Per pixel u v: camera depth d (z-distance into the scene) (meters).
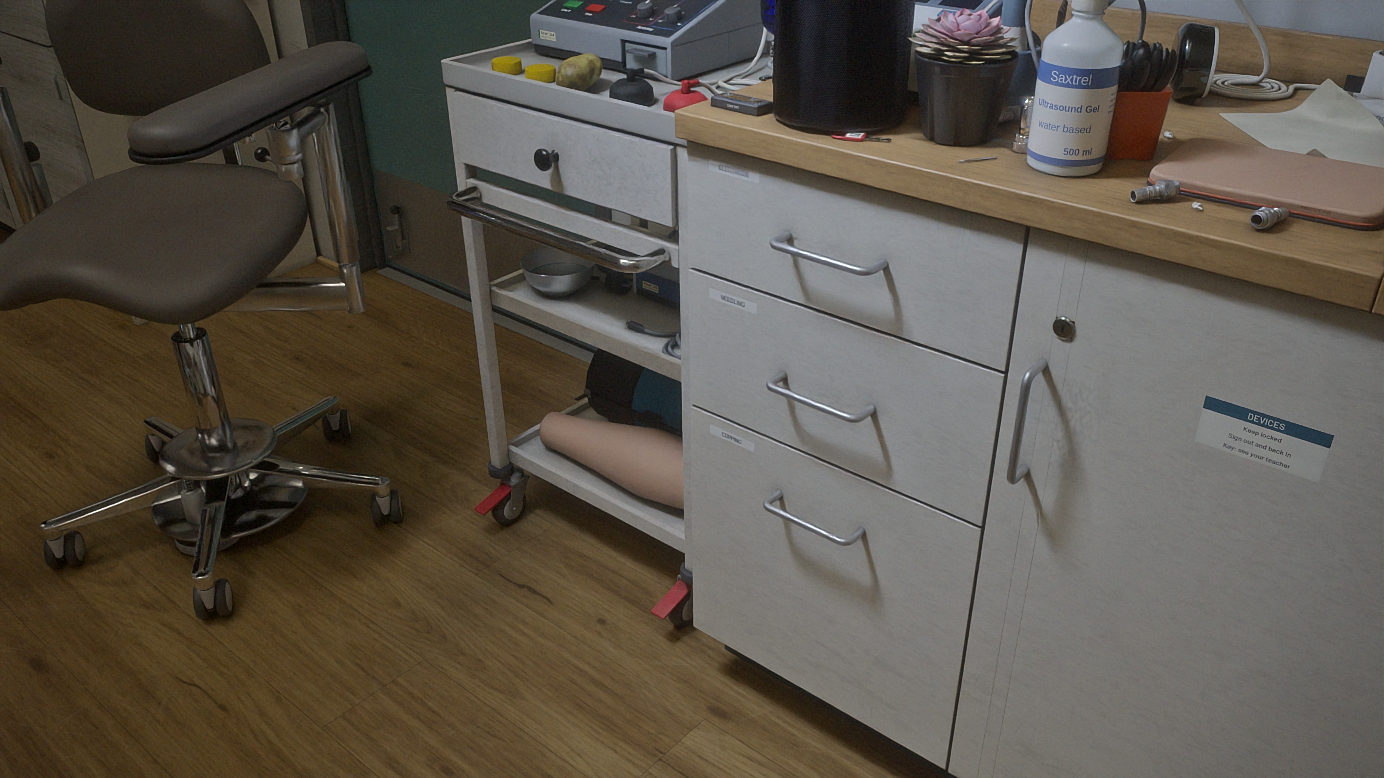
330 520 2.124
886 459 1.315
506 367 2.647
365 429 2.409
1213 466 1.050
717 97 1.300
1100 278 1.050
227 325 2.854
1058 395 1.129
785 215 1.270
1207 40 1.257
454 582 1.963
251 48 1.737
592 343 1.768
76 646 1.828
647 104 1.524
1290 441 0.992
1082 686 1.257
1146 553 1.135
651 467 1.858
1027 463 1.187
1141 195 1.016
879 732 1.641
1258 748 1.138
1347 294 0.900
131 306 1.621
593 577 1.972
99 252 1.647
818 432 1.371
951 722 1.419
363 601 1.921
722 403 1.464
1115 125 1.109
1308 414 0.973
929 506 1.304
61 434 2.401
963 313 1.165
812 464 1.399
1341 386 0.946
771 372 1.383
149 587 1.957
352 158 2.988
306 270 3.154
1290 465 1.001
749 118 1.266
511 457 2.060
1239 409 1.011
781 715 1.687
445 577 1.975
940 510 1.297
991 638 1.318
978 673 1.354
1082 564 1.191
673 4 1.682
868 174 1.156
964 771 1.438
